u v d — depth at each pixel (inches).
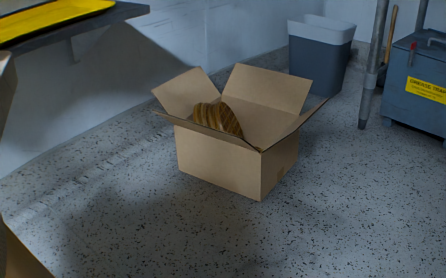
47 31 23.35
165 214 40.20
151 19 43.37
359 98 69.71
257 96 48.91
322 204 44.40
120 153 47.38
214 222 40.14
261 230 39.97
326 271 36.33
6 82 9.49
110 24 27.35
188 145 43.69
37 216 36.82
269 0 62.74
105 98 42.14
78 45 33.92
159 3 43.29
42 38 22.30
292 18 64.40
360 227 41.84
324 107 65.07
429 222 43.53
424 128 57.45
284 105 47.79
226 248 37.36
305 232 40.41
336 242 39.65
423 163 53.82
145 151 49.50
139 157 48.24
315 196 45.46
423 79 53.70
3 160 31.96
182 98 45.06
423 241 40.86
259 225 40.55
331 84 66.46
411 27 73.07
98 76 39.92
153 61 46.72
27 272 12.07
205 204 42.29
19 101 31.61
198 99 47.00
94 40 31.78
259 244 38.32
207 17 51.85
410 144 57.85
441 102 53.89
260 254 37.24
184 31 49.28
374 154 54.38
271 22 66.05
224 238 38.43
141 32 42.91
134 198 41.64
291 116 47.60
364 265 37.38
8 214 34.16
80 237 35.57
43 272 13.23
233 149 40.97
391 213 44.25
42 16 27.18
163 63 48.43
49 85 34.35
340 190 46.86
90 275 31.97
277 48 70.95
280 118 48.45
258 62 67.53
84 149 41.82
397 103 57.87
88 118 40.92
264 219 41.38
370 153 54.49
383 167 51.91
